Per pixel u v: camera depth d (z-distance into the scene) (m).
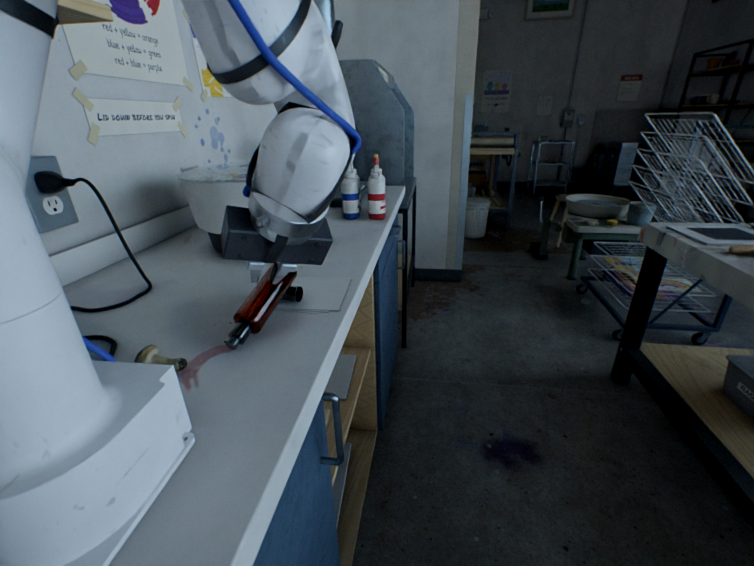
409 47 2.295
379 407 1.348
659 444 1.427
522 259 3.282
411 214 2.716
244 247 0.383
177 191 1.014
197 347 0.496
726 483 1.092
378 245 0.882
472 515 1.190
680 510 1.191
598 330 2.187
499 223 4.373
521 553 1.083
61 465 0.238
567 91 5.808
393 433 1.511
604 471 1.325
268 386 0.421
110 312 0.593
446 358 1.972
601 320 2.292
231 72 0.264
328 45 0.326
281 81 0.279
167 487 0.306
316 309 0.583
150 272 0.748
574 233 2.809
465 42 2.242
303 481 0.491
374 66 1.546
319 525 0.577
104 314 0.587
